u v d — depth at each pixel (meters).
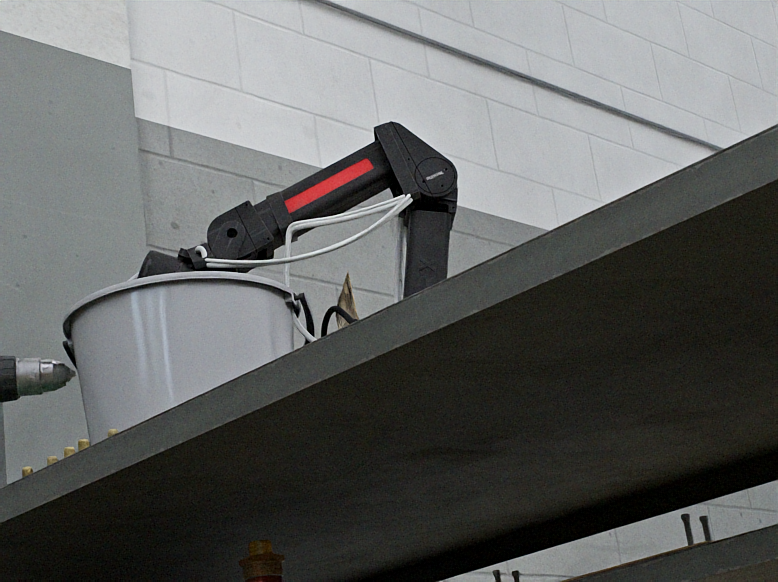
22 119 2.650
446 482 1.776
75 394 2.531
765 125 4.923
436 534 2.052
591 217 1.068
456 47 3.886
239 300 1.768
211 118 3.190
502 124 3.910
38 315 2.533
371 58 3.630
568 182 4.028
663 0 4.734
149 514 1.732
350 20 3.624
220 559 2.019
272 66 3.377
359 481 1.716
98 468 1.435
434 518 1.954
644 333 1.343
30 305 2.529
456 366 1.361
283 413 1.427
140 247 2.735
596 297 1.237
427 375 1.375
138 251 2.729
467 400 1.468
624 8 4.549
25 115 2.657
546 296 1.219
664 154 4.420
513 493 1.878
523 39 4.113
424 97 3.722
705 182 1.006
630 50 4.489
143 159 3.020
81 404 2.532
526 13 4.167
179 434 1.356
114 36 2.867
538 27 4.185
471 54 3.892
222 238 1.857
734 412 1.646
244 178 3.197
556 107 4.111
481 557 2.149
